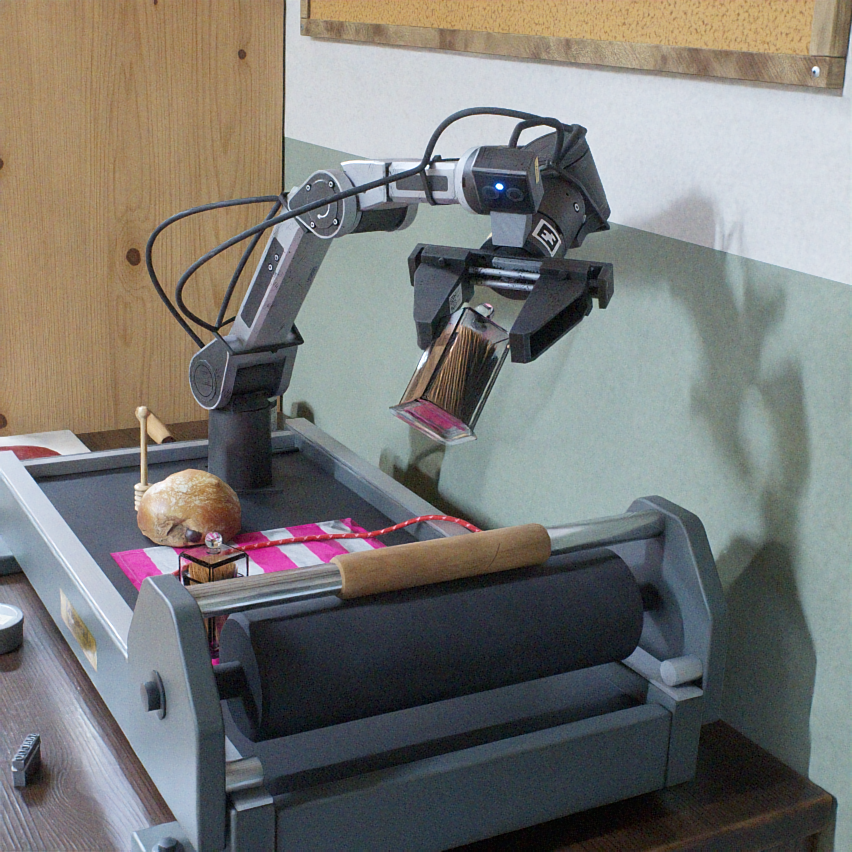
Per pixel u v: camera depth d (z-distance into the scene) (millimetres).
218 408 1467
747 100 1097
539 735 989
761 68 1053
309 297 1914
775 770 1121
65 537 1280
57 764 1087
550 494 1418
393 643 942
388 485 1452
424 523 1363
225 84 1866
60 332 1854
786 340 1087
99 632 1130
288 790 929
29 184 1780
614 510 1320
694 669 1041
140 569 1272
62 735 1130
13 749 1106
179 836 964
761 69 1053
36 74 1746
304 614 934
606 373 1308
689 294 1187
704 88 1140
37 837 992
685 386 1205
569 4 1276
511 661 988
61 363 1867
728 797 1080
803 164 1050
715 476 1182
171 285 1910
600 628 1020
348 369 1825
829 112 1020
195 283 1926
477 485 1551
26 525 1350
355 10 1667
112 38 1778
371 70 1673
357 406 1813
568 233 1025
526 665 998
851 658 1061
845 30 991
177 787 894
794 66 1022
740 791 1089
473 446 1550
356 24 1655
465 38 1435
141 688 907
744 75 1071
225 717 1020
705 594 1036
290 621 926
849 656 1063
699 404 1191
